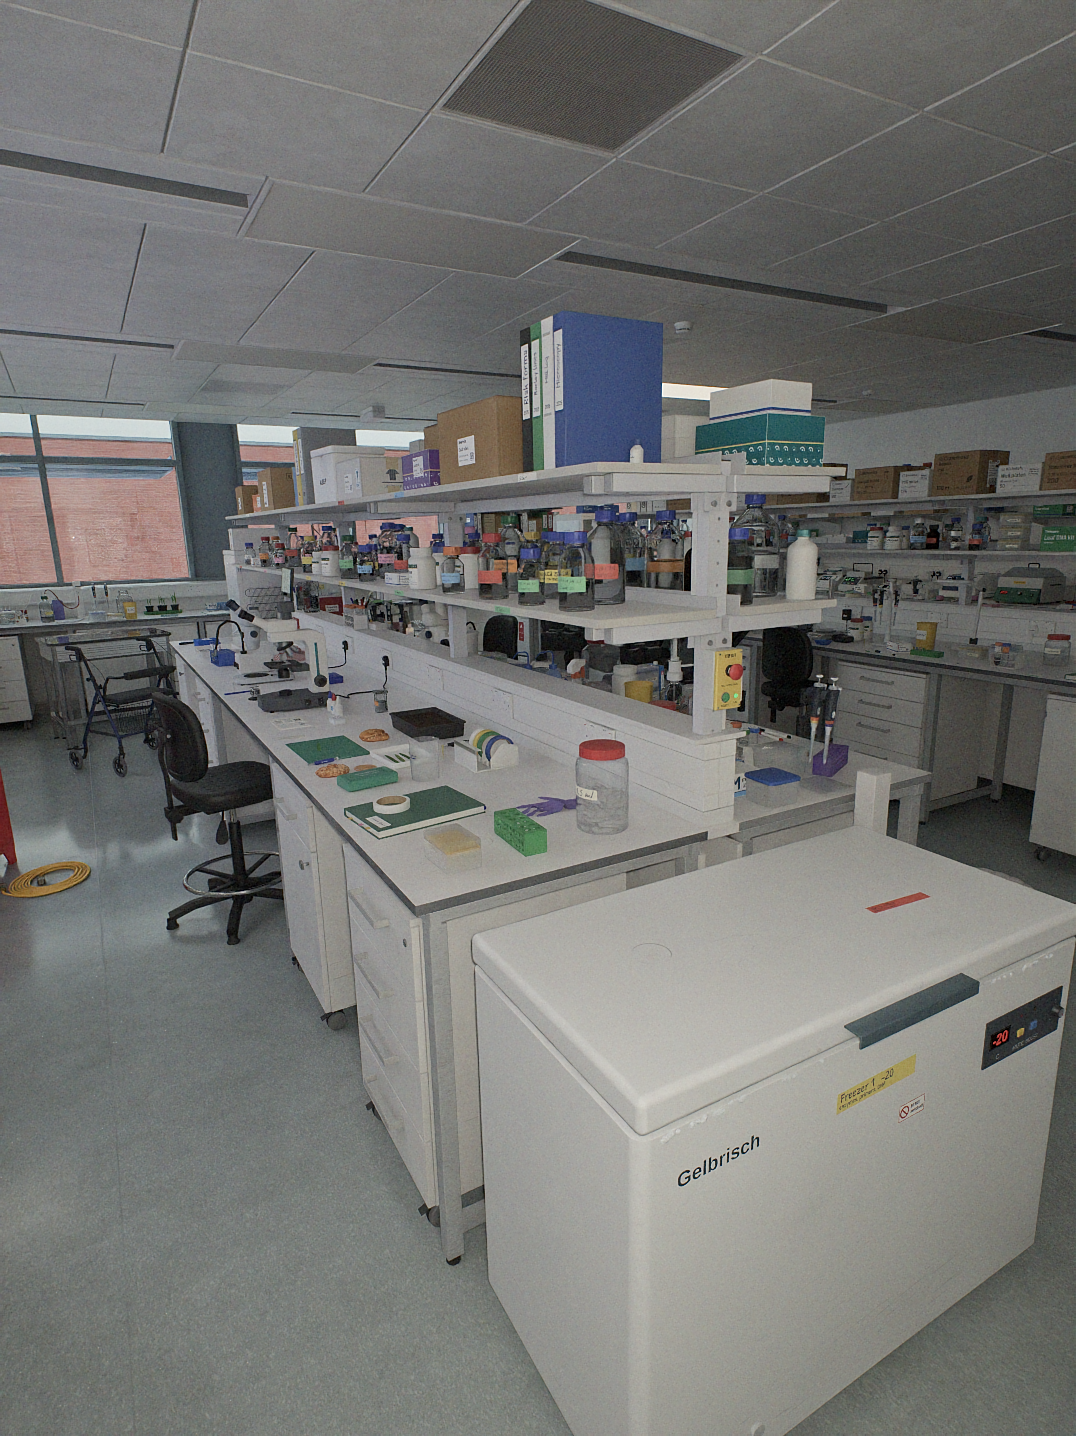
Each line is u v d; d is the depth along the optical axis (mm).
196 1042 2641
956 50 1941
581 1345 1351
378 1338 1664
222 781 3389
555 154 2409
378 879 1893
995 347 5270
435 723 2913
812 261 3442
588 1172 1243
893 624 4689
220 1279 1804
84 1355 1649
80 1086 2446
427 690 3458
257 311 4018
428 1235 1900
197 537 8427
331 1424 1510
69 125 2199
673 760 2019
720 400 1987
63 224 2881
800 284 3764
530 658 7943
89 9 1725
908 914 1586
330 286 3633
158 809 4906
